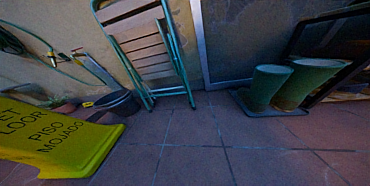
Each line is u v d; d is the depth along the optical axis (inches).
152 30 16.61
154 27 16.28
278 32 19.05
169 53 18.05
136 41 18.16
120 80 33.65
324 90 13.86
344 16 10.71
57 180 15.70
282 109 17.45
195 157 14.14
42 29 22.32
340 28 17.80
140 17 16.05
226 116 19.93
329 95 15.09
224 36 18.77
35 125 12.67
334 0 15.19
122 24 17.06
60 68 31.52
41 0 18.19
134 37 17.73
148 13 15.58
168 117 23.89
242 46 19.93
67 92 42.50
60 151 13.76
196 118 21.37
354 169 9.76
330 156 11.01
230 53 21.31
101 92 40.34
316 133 13.44
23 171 18.89
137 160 15.71
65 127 15.16
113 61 27.66
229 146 14.49
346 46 12.53
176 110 25.77
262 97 15.42
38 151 12.16
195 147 15.50
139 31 16.97
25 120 12.12
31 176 17.47
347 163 10.23
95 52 25.86
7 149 10.50
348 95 13.65
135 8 15.55
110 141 19.29
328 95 15.19
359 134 12.25
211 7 15.66
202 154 14.30
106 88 37.90
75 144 15.41
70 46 25.09
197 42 19.66
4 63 31.83
